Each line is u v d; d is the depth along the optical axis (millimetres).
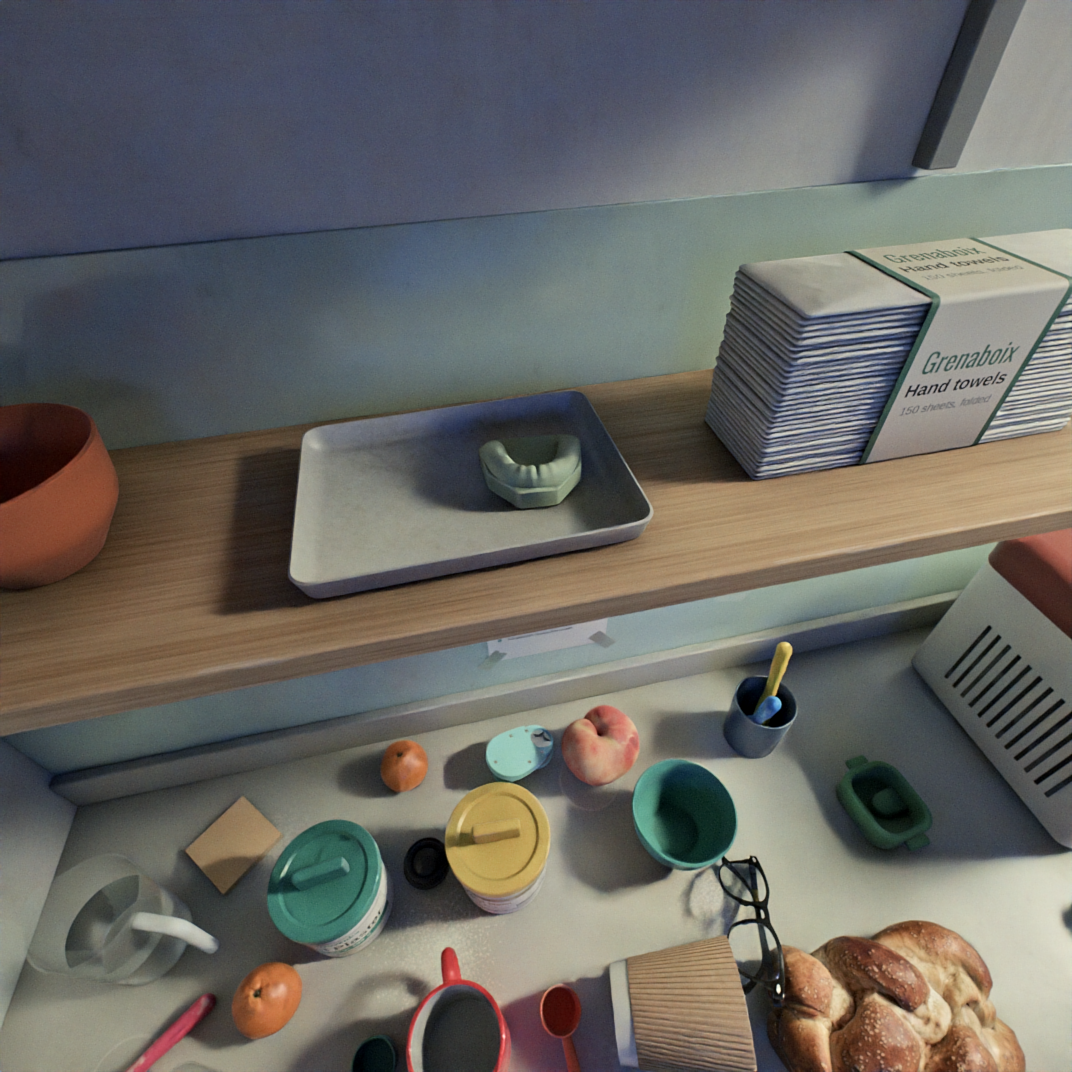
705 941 530
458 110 328
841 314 295
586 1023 541
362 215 353
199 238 343
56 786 658
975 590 674
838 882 619
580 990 559
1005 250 346
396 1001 556
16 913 588
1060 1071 509
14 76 281
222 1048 534
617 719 679
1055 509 342
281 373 404
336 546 332
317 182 337
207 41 287
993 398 359
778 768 710
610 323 432
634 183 374
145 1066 517
